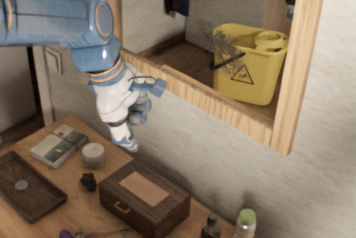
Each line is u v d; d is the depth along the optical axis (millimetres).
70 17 574
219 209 1252
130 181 1208
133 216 1150
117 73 702
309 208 1017
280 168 1028
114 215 1221
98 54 664
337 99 848
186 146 1232
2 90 2774
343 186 923
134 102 750
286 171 1019
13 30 468
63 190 1284
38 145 1392
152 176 1226
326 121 887
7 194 1252
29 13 496
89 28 620
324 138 908
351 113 838
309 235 1053
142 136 1357
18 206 1219
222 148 1136
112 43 676
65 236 1134
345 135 868
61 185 1298
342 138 876
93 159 1329
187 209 1201
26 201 1236
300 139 953
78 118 1586
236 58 961
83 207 1238
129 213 1157
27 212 1206
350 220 946
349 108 837
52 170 1344
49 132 1481
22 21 484
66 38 568
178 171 1308
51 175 1328
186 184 1308
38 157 1369
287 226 1093
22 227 1170
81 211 1226
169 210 1134
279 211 1090
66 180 1315
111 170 1355
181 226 1200
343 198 936
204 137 1165
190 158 1243
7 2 456
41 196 1254
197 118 1152
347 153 882
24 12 487
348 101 832
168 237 1169
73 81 1501
